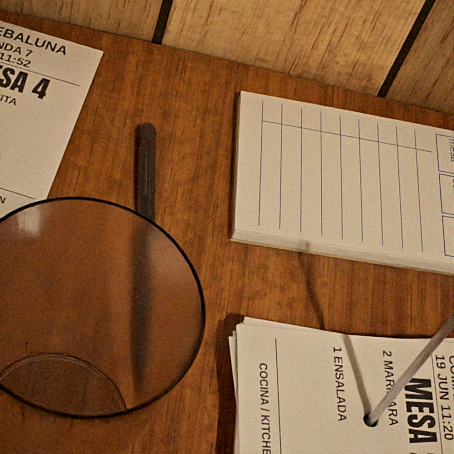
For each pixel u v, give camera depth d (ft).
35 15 1.926
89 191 1.759
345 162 1.863
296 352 1.615
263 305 1.723
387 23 1.854
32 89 1.831
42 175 1.749
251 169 1.812
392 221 1.822
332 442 1.553
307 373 1.601
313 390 1.589
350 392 1.600
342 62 1.945
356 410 1.588
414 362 1.431
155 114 1.865
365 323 1.748
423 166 1.898
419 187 1.872
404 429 1.589
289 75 1.978
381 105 1.989
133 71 1.903
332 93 1.977
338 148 1.875
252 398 1.561
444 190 1.881
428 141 1.929
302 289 1.754
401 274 1.811
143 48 1.934
